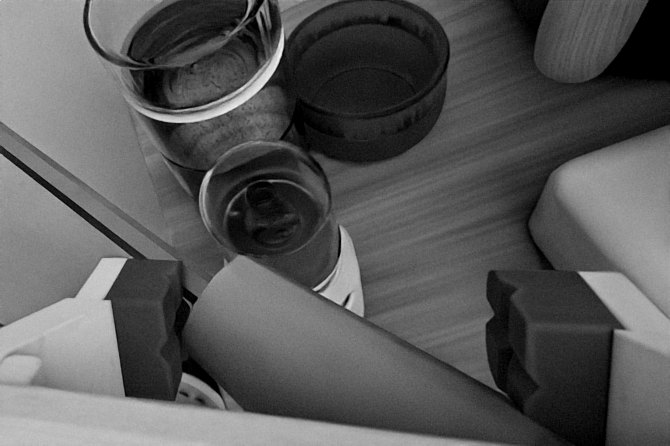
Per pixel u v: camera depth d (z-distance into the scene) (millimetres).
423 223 315
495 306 83
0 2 381
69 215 612
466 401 73
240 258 96
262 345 85
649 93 300
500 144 318
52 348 84
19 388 61
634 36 280
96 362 90
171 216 380
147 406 55
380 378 76
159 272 98
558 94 318
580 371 70
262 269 93
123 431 51
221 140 254
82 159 537
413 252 310
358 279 253
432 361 80
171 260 103
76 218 619
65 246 664
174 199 386
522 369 77
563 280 78
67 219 618
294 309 86
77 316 87
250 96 237
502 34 348
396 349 80
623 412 68
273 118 256
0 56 418
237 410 308
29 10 391
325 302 89
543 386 72
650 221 216
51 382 85
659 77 302
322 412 77
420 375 77
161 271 98
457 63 351
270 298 88
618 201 223
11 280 707
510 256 291
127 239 109
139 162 558
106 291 94
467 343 280
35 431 53
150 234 109
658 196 219
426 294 298
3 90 446
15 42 411
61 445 51
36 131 493
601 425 71
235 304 89
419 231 314
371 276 313
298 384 80
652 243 213
